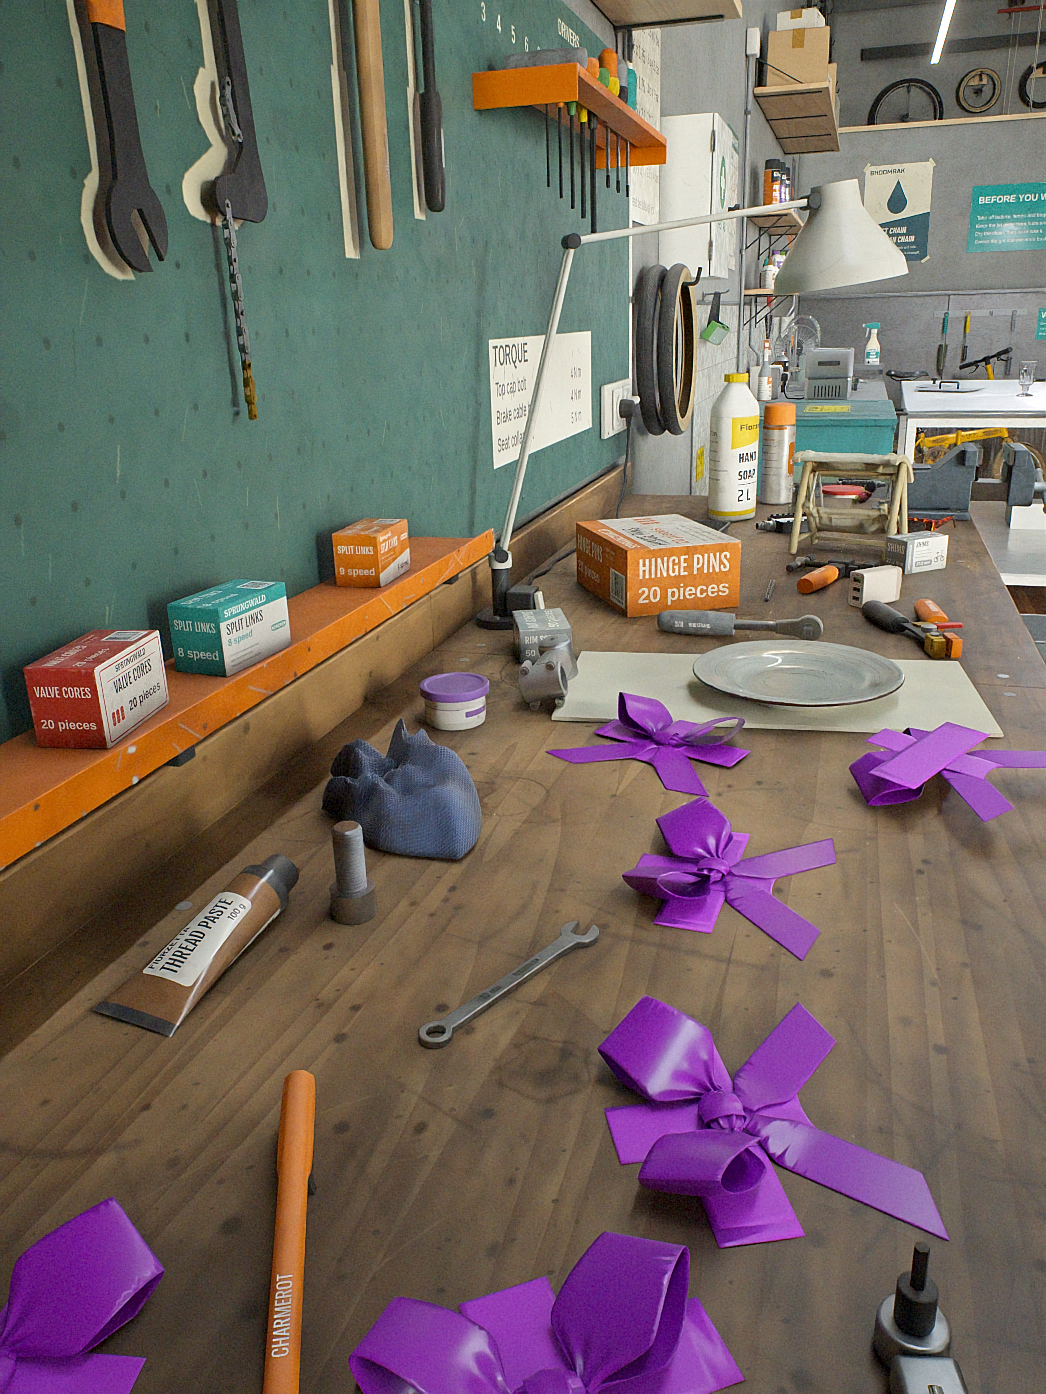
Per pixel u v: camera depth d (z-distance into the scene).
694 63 2.956
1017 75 10.158
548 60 1.308
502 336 1.472
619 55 2.114
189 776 0.818
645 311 2.343
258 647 0.776
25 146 0.625
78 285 0.675
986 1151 0.501
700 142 2.536
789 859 0.772
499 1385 0.388
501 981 0.633
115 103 0.670
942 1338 0.394
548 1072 0.562
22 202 0.626
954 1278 0.436
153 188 0.739
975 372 7.257
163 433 0.768
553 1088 0.551
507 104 1.297
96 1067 0.577
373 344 1.087
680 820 0.789
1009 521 5.271
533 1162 0.503
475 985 0.638
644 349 2.349
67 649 0.646
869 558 1.693
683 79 2.810
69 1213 0.482
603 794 0.888
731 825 0.827
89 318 0.687
